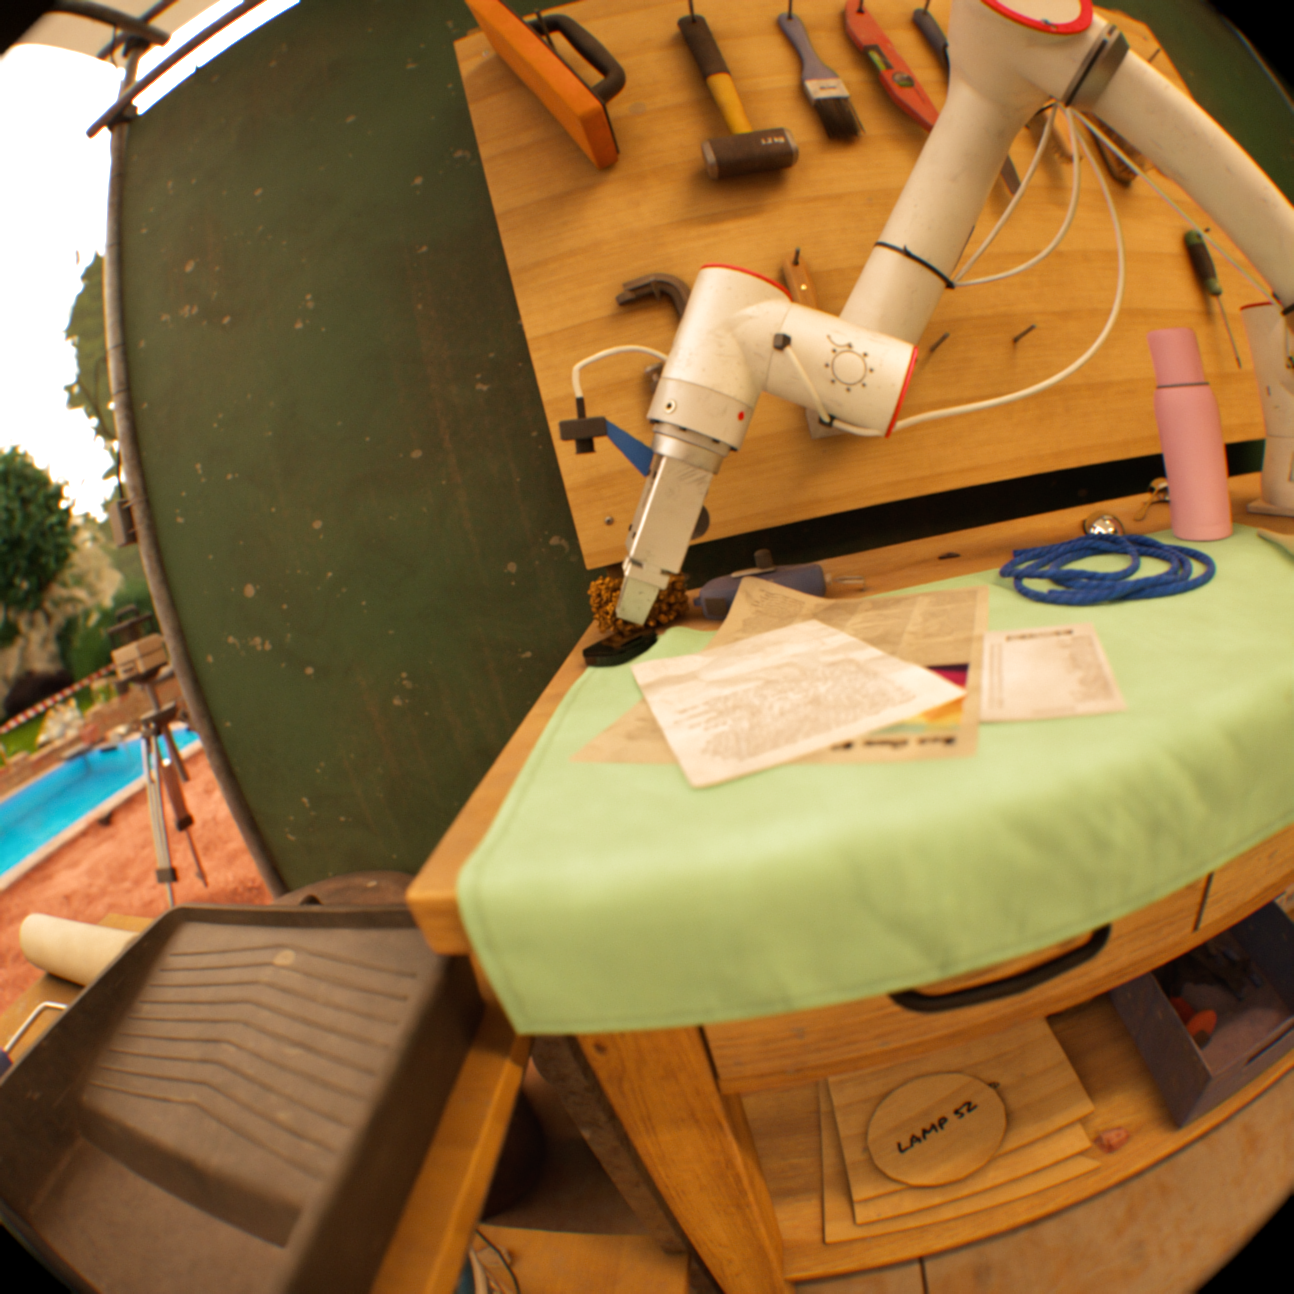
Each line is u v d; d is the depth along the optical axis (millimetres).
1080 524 587
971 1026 304
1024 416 658
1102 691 253
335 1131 203
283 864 1119
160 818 1583
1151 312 585
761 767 293
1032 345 632
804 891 226
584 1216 743
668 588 610
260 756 1056
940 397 668
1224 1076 348
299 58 699
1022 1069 596
